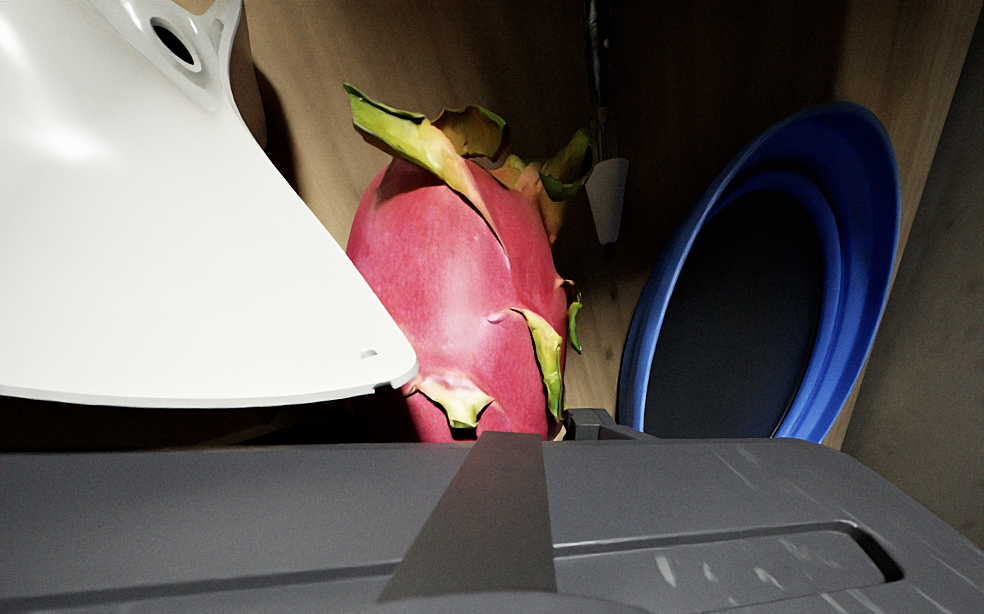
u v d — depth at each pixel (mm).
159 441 113
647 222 136
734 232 150
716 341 176
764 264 164
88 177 56
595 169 111
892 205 149
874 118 123
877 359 252
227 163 63
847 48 132
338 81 88
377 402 81
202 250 61
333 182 97
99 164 56
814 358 210
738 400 205
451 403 79
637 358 146
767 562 51
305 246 65
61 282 50
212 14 75
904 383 246
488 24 93
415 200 70
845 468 71
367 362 53
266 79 84
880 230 159
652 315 134
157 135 59
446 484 52
